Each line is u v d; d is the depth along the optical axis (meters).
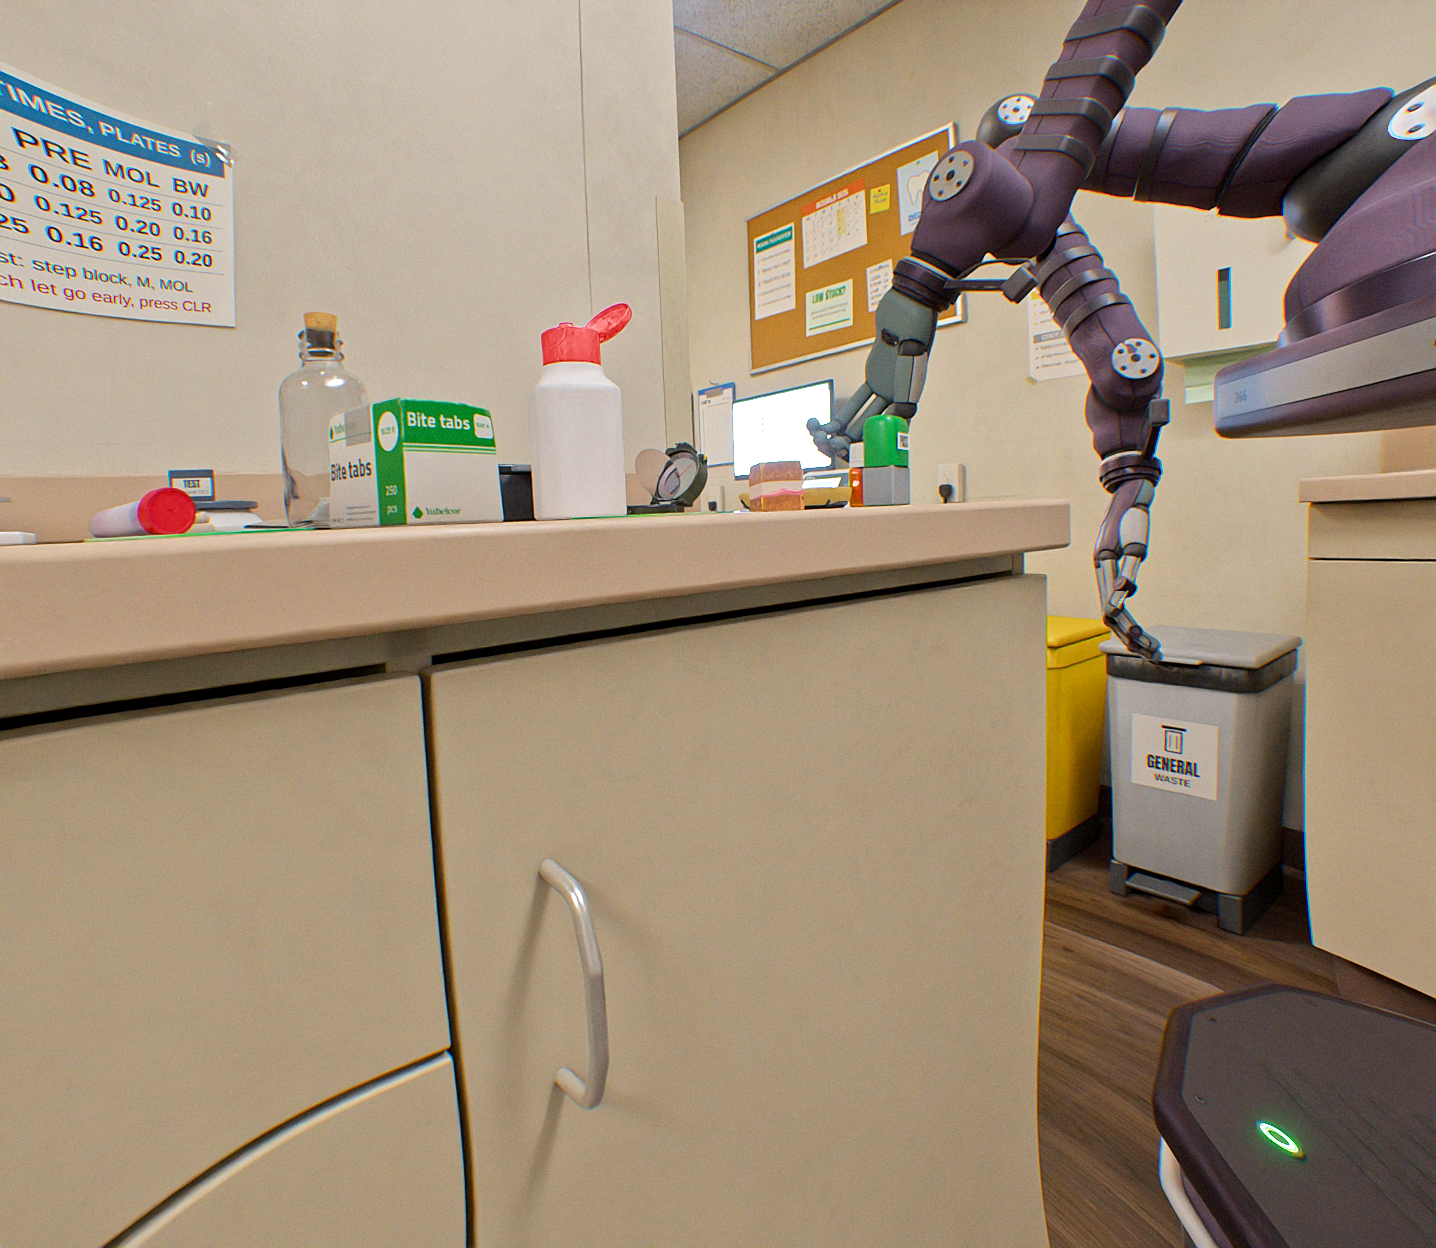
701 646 0.368
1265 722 1.438
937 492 2.357
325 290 0.656
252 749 0.251
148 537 0.265
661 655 0.353
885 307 0.716
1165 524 1.849
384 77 0.676
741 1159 0.396
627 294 0.847
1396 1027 0.892
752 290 2.914
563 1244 0.330
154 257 0.574
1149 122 0.823
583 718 0.329
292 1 0.629
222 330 0.608
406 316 0.700
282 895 0.257
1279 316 1.521
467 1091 0.301
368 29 0.666
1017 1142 0.583
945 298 0.691
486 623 0.320
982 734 0.523
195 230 0.590
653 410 0.873
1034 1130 0.600
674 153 0.880
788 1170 0.420
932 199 0.675
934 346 2.327
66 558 0.206
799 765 0.412
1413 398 0.567
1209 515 1.765
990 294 2.169
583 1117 0.334
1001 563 0.566
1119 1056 1.144
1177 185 0.825
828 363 2.662
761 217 2.846
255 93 0.613
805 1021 0.422
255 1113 0.253
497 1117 0.308
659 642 0.352
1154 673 1.521
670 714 0.358
